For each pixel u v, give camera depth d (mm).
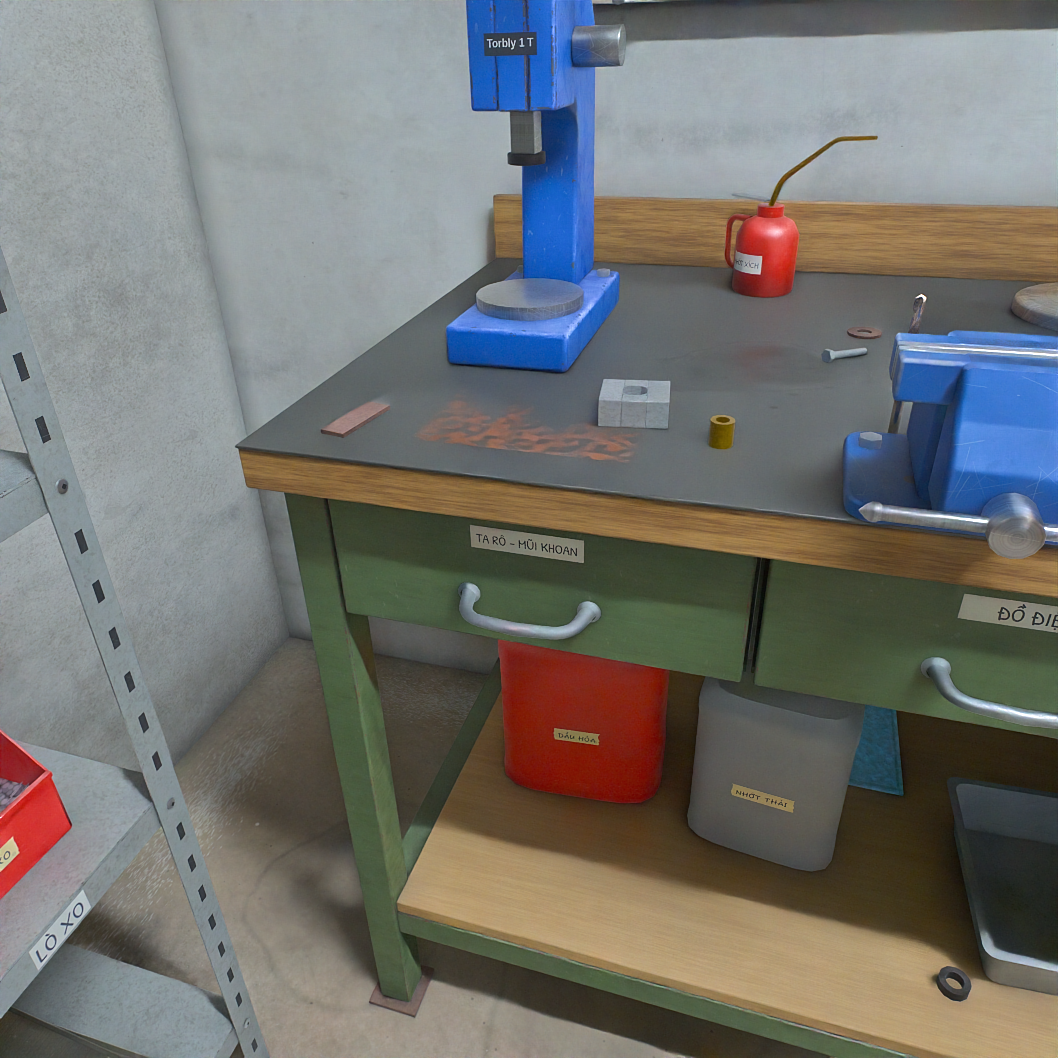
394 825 1025
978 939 983
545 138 904
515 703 1137
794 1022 938
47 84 1127
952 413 505
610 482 647
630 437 716
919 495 581
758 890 1061
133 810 818
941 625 633
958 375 500
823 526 599
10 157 1089
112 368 1297
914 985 951
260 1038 1083
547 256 959
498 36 760
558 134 898
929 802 1171
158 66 1309
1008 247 1073
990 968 941
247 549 1700
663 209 1178
